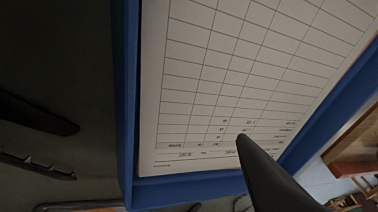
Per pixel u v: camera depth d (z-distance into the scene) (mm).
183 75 107
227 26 97
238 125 158
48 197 148
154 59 95
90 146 128
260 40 109
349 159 499
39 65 86
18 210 147
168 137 138
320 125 199
